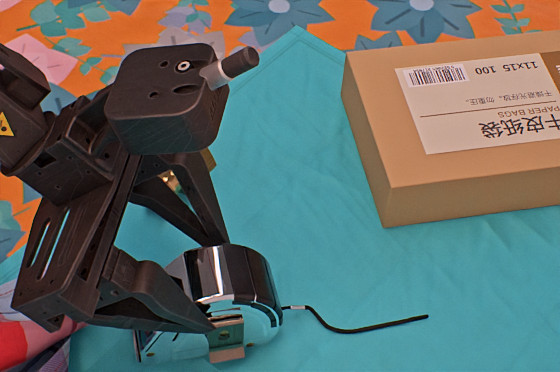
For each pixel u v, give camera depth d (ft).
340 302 2.054
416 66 2.291
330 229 2.172
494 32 2.604
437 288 2.086
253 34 2.561
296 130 2.353
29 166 1.609
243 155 2.296
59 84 2.420
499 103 2.227
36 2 2.604
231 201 2.210
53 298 1.521
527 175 2.123
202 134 1.444
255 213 2.191
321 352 1.978
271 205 2.207
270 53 2.515
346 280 2.089
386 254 2.136
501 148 2.144
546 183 2.161
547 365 1.981
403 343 1.999
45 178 1.627
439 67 2.292
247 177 2.255
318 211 2.202
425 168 2.099
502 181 2.123
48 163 1.599
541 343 2.012
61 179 1.622
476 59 2.317
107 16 2.581
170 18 2.587
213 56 1.474
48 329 1.599
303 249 2.135
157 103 1.434
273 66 2.486
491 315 2.049
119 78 1.497
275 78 2.459
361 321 2.027
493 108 2.216
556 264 2.138
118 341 1.975
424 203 2.131
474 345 2.003
